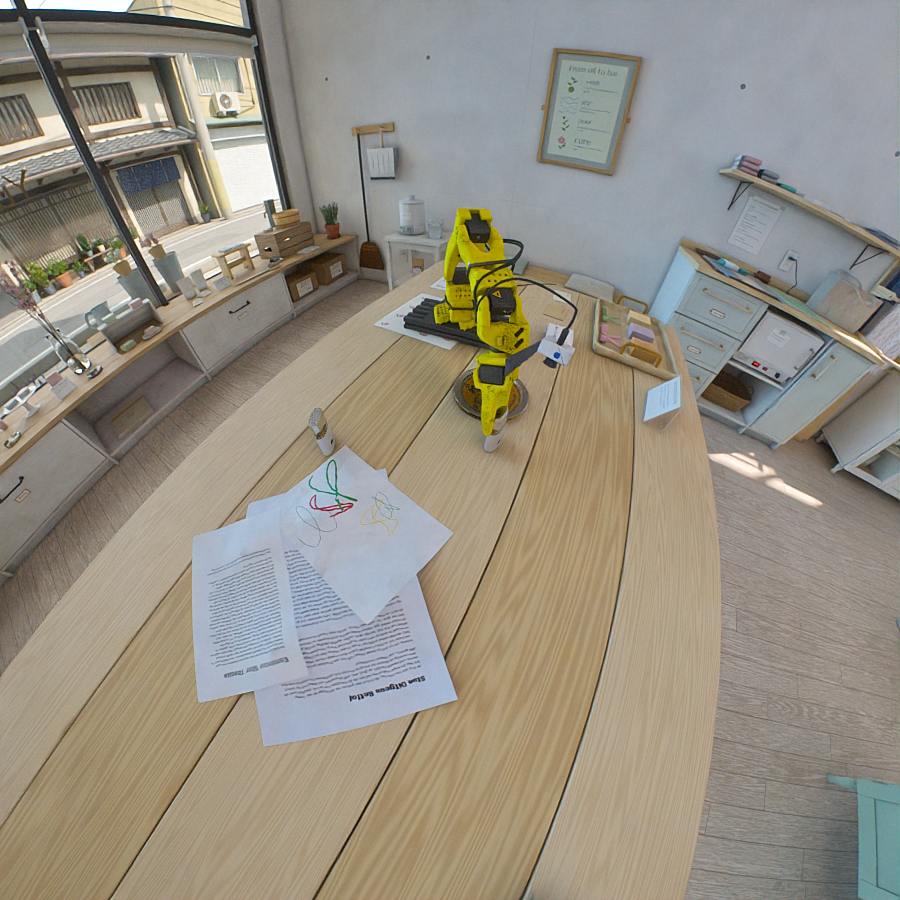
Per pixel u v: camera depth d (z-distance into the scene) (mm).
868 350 742
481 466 404
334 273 2362
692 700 202
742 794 403
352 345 584
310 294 2230
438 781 172
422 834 140
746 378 1506
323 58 1179
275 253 1857
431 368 539
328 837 131
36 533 764
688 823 123
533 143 1277
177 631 230
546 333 612
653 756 172
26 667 148
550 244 1707
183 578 271
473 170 1538
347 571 292
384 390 497
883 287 705
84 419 1148
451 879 114
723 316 1102
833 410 1213
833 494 1146
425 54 1055
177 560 283
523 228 1707
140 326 1296
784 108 577
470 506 364
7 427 729
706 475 398
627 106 922
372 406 471
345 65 1197
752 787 407
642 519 351
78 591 226
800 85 478
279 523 319
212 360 1564
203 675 207
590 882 104
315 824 137
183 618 241
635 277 1586
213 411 1432
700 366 1349
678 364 611
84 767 112
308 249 1974
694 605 270
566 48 832
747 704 585
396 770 177
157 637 221
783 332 973
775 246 999
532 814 151
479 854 129
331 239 2204
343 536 320
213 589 269
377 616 264
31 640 169
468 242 338
